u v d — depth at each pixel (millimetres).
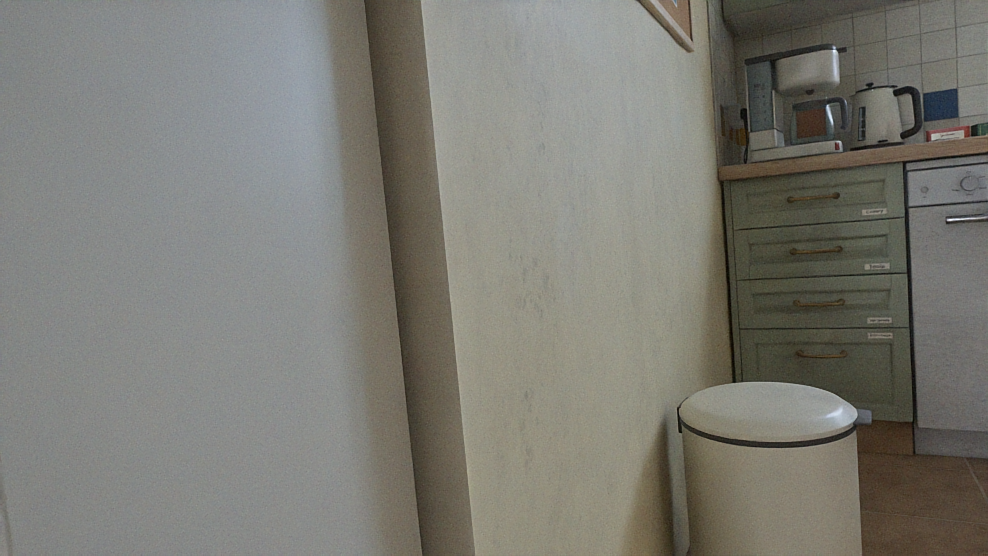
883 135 2076
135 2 352
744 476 1028
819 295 1928
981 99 2150
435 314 554
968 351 1759
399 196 557
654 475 1129
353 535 490
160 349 356
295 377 445
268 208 430
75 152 320
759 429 1014
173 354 363
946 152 1710
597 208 912
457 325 554
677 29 1414
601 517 867
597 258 902
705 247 1720
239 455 400
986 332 1736
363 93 525
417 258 556
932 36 2191
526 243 690
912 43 2219
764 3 2124
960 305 1756
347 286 497
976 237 1723
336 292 486
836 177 1867
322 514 462
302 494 445
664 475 1194
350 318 498
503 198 645
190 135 379
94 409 323
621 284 1002
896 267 1825
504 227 644
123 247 340
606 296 931
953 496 1637
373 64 554
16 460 291
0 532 287
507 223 651
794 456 999
